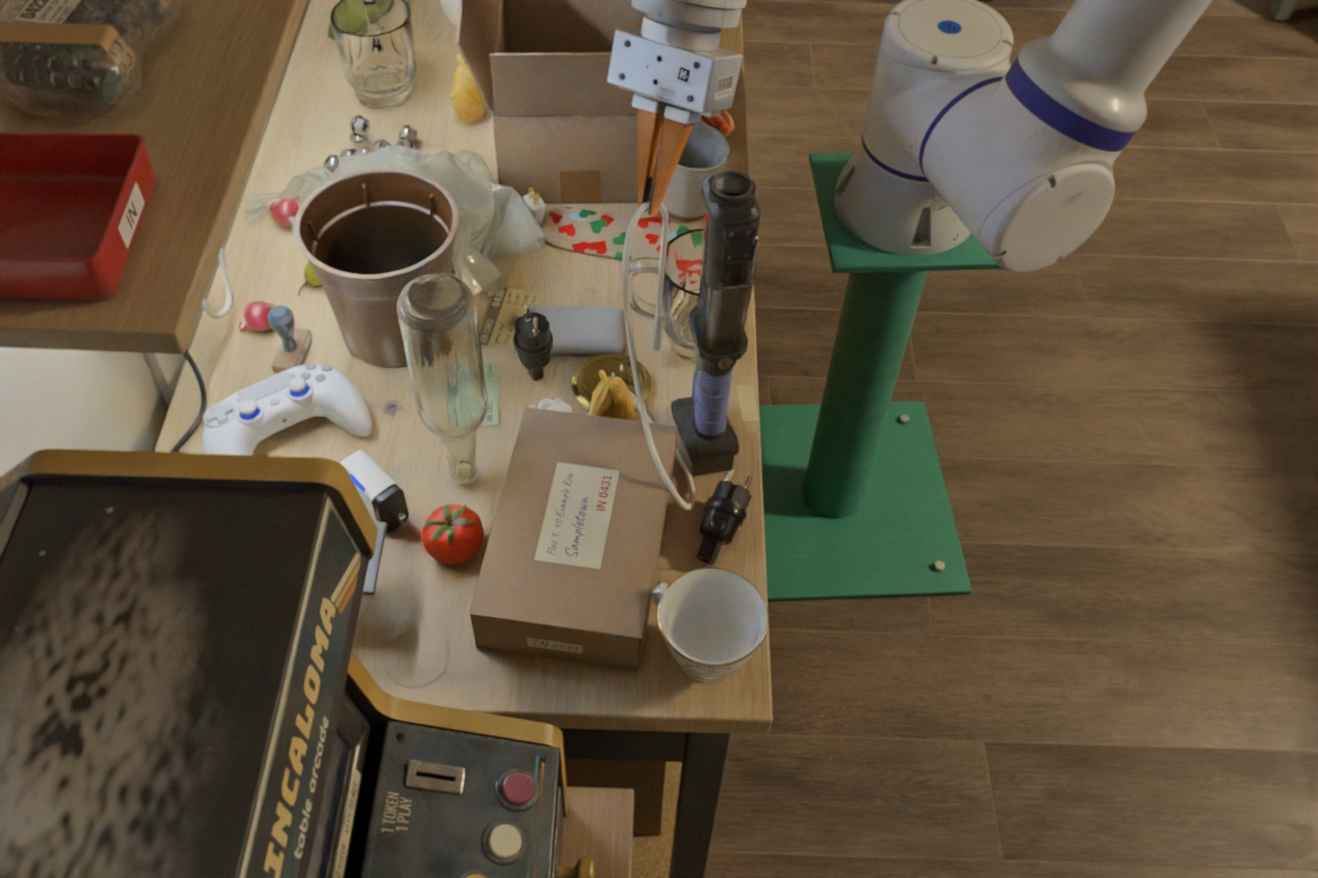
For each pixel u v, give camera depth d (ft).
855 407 6.380
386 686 3.463
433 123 5.063
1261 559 7.135
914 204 5.149
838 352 6.206
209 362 4.214
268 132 5.003
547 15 5.078
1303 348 8.204
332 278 3.829
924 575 6.974
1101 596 6.956
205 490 2.136
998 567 7.065
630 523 3.587
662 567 3.731
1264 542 7.211
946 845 6.038
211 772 1.815
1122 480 7.478
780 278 8.526
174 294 2.243
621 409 3.894
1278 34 10.526
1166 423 7.770
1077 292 8.498
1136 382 7.984
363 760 2.852
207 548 2.061
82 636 1.949
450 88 5.214
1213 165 9.398
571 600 3.420
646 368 4.239
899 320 5.857
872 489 7.348
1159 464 7.565
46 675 1.908
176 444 3.960
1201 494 7.423
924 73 4.673
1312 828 6.128
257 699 1.890
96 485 2.138
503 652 3.538
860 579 6.948
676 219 4.705
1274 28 10.582
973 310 8.369
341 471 2.165
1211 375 8.036
